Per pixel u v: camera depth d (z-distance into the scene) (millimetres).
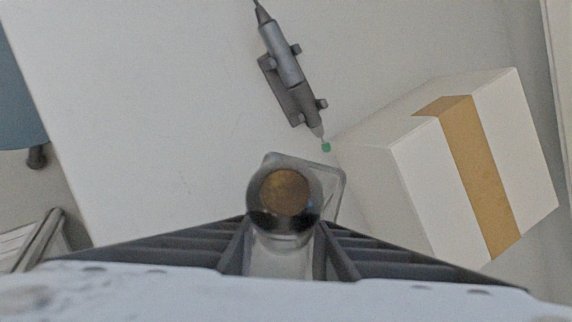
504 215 488
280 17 501
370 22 546
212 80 479
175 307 52
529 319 57
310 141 532
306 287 62
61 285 58
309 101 488
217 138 488
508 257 681
